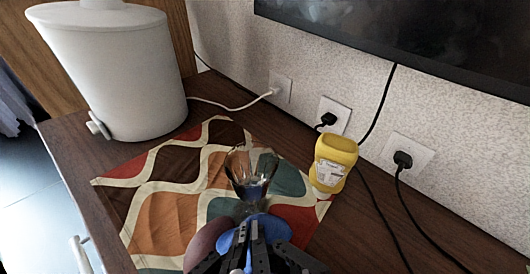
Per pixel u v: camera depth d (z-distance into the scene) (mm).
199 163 413
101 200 336
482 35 225
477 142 335
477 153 341
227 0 564
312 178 364
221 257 167
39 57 462
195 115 531
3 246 664
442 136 363
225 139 476
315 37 440
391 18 270
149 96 392
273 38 516
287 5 362
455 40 240
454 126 345
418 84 352
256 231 193
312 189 398
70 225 731
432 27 248
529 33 207
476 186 364
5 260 636
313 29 350
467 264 336
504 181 336
